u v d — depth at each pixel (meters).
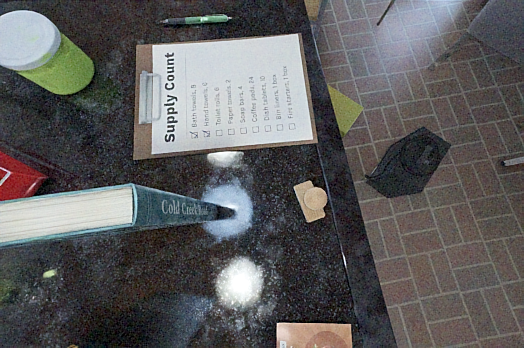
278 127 0.387
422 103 1.430
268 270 0.344
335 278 0.342
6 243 0.135
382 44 1.518
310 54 0.424
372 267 0.346
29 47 0.330
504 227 1.275
